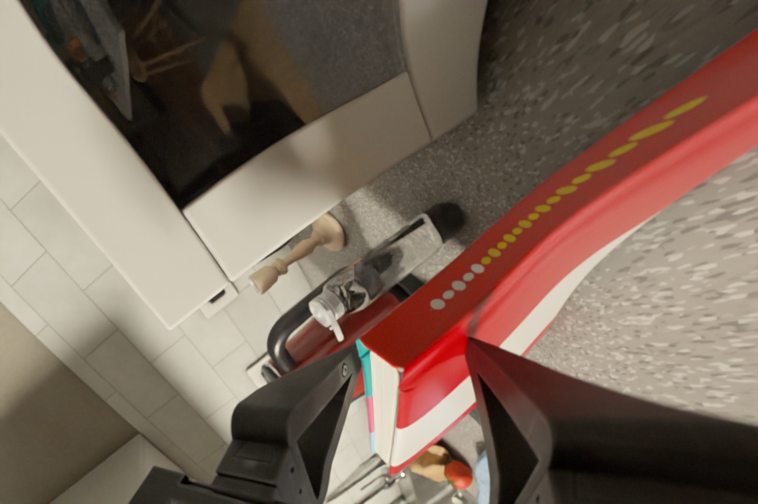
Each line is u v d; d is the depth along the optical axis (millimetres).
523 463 66
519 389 55
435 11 102
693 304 118
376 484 1002
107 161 112
